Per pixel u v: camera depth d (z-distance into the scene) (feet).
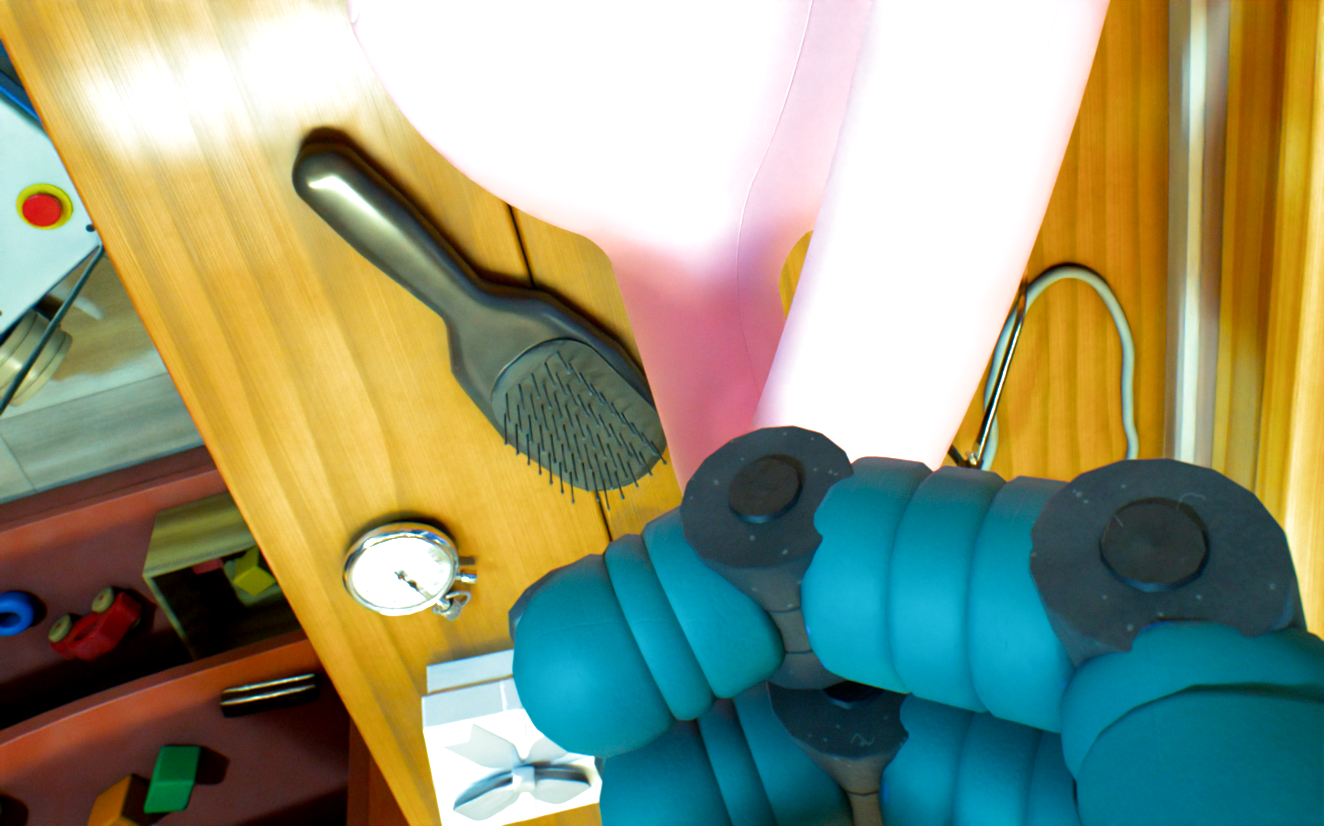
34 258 3.154
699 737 0.282
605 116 0.800
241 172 1.391
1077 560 0.227
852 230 0.555
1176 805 0.181
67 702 4.825
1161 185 1.740
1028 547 0.235
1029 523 0.241
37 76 1.288
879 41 0.534
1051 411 1.885
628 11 0.753
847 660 0.252
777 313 0.881
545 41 0.779
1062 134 0.523
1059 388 1.867
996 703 0.233
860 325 0.562
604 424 1.558
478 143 0.884
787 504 0.271
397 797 1.912
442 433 1.619
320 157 1.352
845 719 0.274
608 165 0.835
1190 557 0.217
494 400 1.533
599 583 0.273
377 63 0.937
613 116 0.798
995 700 0.232
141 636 4.852
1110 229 1.752
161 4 1.288
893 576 0.247
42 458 4.684
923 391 0.566
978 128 0.507
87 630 4.625
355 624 1.729
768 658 0.265
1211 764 0.182
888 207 0.536
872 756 0.264
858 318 0.561
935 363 0.558
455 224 1.488
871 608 0.246
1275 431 1.501
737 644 0.261
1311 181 1.295
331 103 1.382
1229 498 0.227
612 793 0.278
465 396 1.602
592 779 1.812
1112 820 0.190
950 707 0.268
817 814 0.269
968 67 0.500
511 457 1.665
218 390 1.508
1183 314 1.939
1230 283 1.690
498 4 0.783
